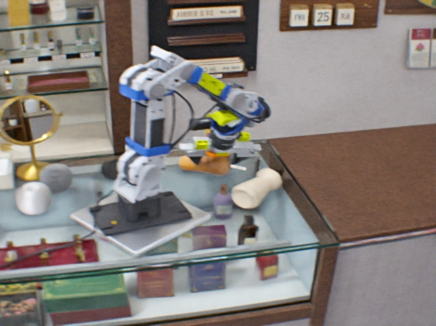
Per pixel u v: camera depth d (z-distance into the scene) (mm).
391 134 2032
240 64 2725
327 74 2978
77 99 2757
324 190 1730
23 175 1753
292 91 2987
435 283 1757
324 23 2770
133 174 1478
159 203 1546
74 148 2620
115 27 2344
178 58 1396
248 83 2911
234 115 1605
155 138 1456
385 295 1729
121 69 2444
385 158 1891
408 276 1706
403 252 1644
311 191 1725
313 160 1875
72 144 2650
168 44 2660
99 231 1522
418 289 1752
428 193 1720
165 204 1614
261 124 3049
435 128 2077
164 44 2697
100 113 2820
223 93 1517
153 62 1441
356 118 3156
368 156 1901
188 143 1714
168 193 1660
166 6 2604
